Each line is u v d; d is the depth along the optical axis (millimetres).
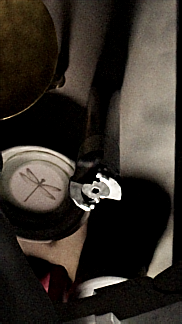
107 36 382
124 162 407
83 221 393
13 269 137
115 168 254
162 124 398
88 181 249
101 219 421
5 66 323
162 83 390
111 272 380
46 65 318
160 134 400
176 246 1458
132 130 400
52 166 397
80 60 387
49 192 404
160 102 393
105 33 381
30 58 320
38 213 408
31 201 406
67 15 378
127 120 398
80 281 381
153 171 408
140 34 381
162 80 389
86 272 395
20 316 122
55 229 403
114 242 426
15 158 395
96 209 418
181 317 149
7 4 312
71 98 394
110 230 423
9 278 134
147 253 429
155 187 412
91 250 429
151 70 387
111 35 381
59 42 383
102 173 243
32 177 401
